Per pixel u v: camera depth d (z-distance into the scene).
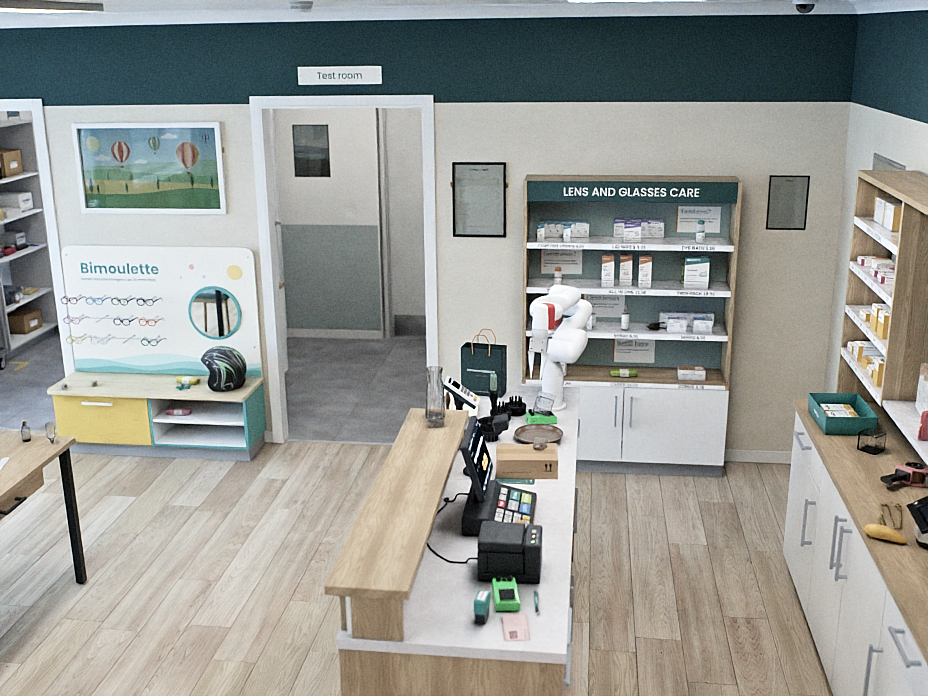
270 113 8.380
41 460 4.563
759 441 6.258
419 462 3.657
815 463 4.342
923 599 3.077
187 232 6.361
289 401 7.449
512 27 5.746
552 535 3.465
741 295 6.013
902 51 4.684
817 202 5.800
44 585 4.983
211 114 6.123
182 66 6.061
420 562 3.018
